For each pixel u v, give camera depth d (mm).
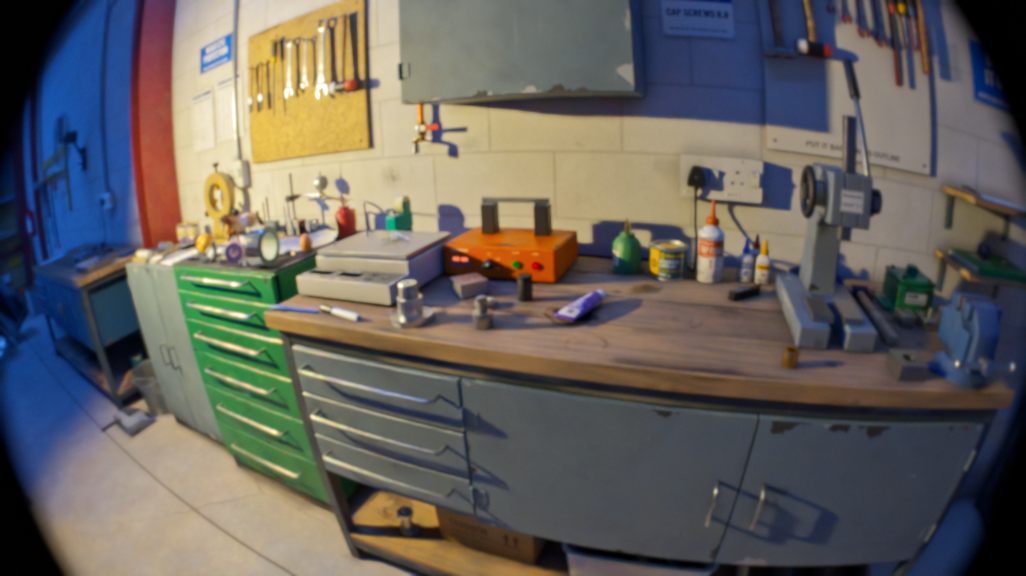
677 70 1177
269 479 1721
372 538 1340
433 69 1169
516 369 875
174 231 2123
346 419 1111
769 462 762
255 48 1618
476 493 1036
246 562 1309
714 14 1074
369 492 1739
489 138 1442
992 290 941
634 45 1009
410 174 1580
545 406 889
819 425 704
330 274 1172
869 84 953
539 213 1263
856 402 658
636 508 899
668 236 1350
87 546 1113
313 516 1585
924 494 644
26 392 2116
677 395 800
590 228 1428
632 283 1180
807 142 1094
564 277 1243
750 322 925
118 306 2108
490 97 1209
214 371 1566
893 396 626
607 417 851
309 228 1699
